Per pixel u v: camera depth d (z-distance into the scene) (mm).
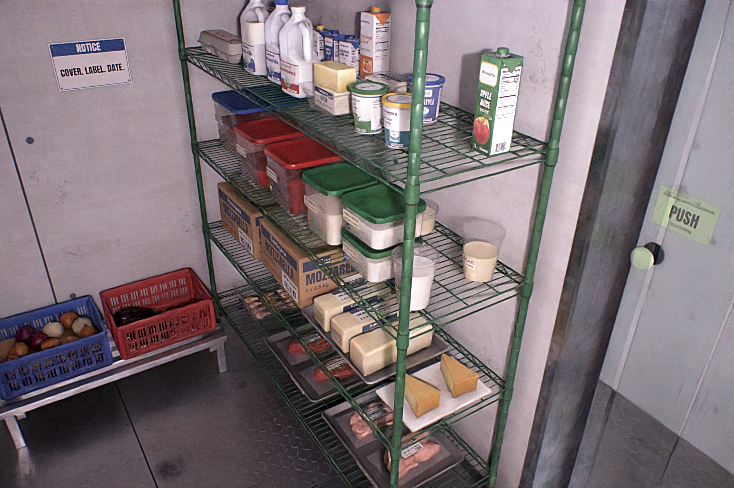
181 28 2276
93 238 2489
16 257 2351
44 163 2260
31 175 2253
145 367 2406
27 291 2433
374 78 1710
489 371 1952
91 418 2404
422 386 1720
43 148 2236
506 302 1791
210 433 2350
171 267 2749
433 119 1579
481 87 1331
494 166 1683
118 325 2484
